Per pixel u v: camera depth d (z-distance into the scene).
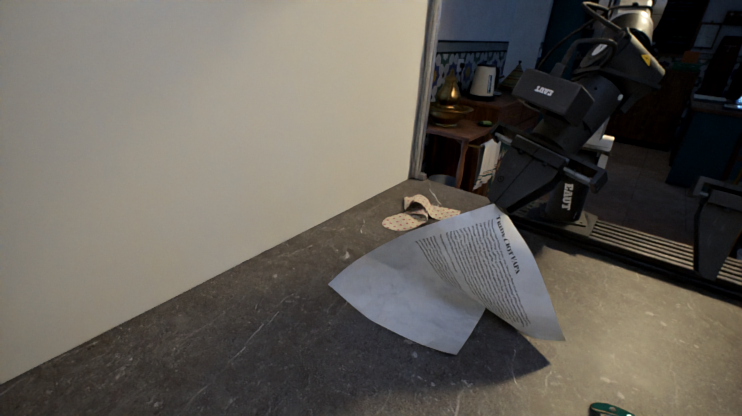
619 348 0.536
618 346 0.539
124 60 0.426
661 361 0.519
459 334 0.537
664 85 4.810
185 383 0.443
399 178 1.037
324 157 0.757
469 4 2.506
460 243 0.491
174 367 0.462
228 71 0.533
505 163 0.477
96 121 0.423
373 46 0.773
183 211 0.544
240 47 0.536
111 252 0.480
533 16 3.964
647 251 0.728
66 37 0.379
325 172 0.774
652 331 0.572
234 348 0.494
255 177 0.631
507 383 0.471
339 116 0.755
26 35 0.355
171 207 0.527
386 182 0.987
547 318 0.497
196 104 0.510
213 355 0.482
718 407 0.457
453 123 2.251
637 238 0.773
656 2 0.574
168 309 0.551
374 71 0.801
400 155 1.002
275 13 0.565
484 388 0.462
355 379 0.463
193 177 0.540
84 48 0.394
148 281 0.533
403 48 0.861
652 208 3.282
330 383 0.455
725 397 0.471
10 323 0.416
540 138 0.461
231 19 0.513
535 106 0.412
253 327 0.530
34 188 0.396
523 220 0.833
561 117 0.394
